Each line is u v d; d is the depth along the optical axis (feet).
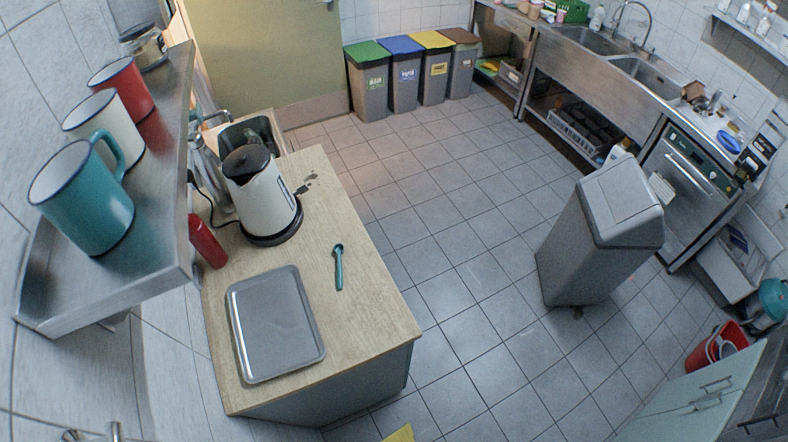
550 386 4.467
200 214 2.812
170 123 1.191
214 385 1.840
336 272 2.448
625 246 3.673
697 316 4.903
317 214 2.796
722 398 2.113
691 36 4.591
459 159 7.667
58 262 0.748
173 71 1.559
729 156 3.645
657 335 4.787
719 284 4.801
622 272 4.256
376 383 2.982
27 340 0.555
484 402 4.395
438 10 8.046
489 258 5.980
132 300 0.757
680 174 4.691
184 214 0.954
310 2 6.061
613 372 4.483
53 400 0.561
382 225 6.474
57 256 0.763
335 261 2.508
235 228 2.708
